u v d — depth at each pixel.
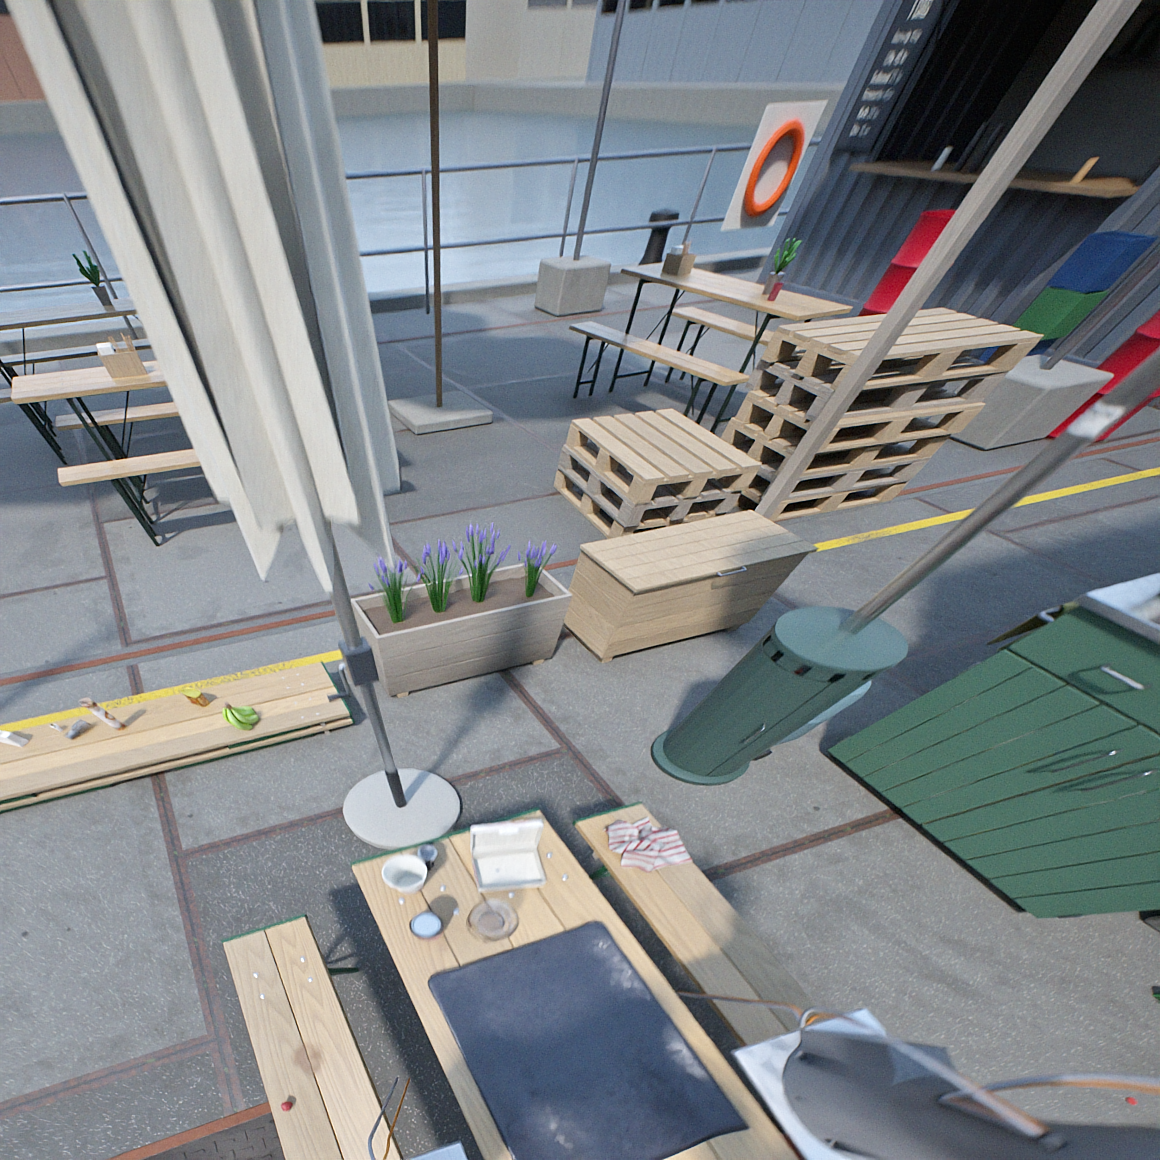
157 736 1.916
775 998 1.057
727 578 1.958
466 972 0.812
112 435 3.110
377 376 0.498
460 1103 0.720
